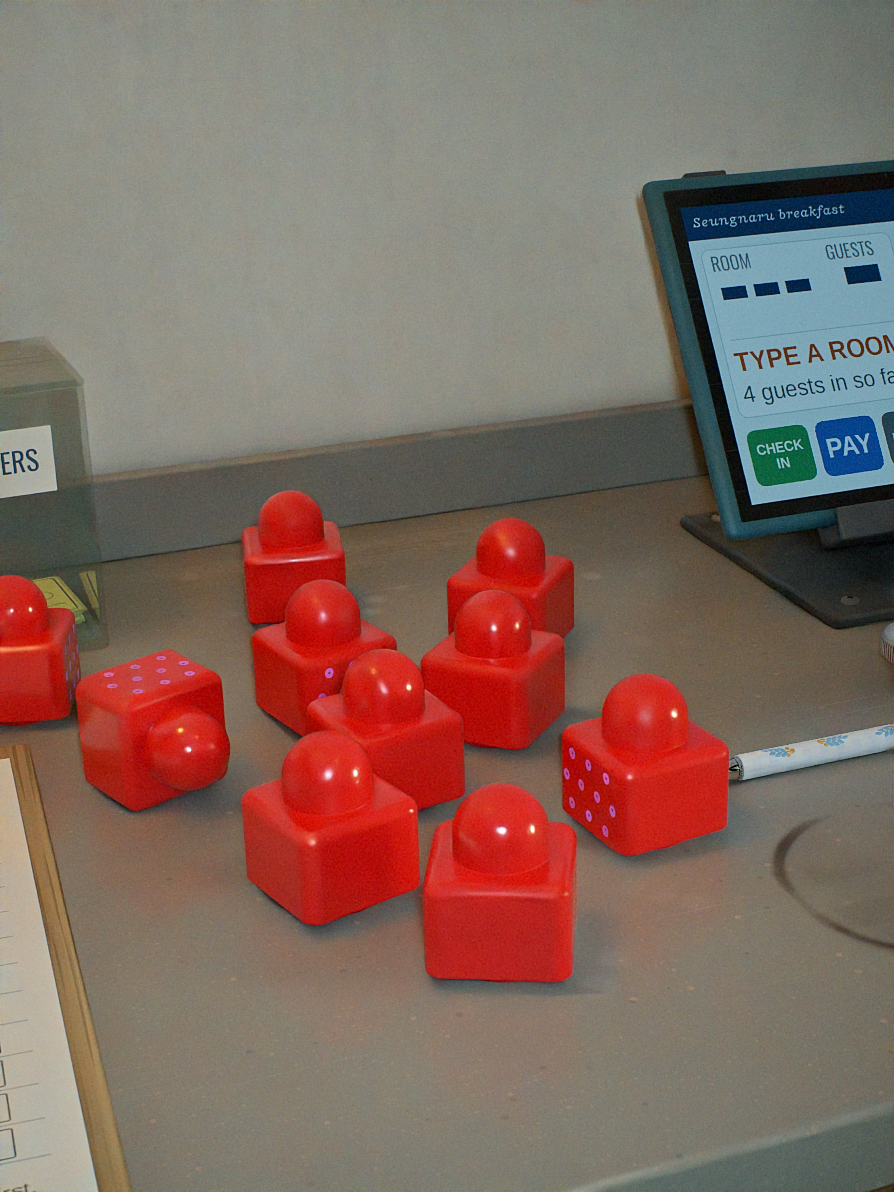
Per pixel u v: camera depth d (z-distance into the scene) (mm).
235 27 922
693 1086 547
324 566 873
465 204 994
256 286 969
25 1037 572
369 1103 544
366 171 969
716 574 936
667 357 1066
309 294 981
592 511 1032
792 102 1039
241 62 928
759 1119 532
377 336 1002
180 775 699
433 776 700
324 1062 564
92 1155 521
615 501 1047
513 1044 570
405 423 1024
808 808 705
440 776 702
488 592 754
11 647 775
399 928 634
